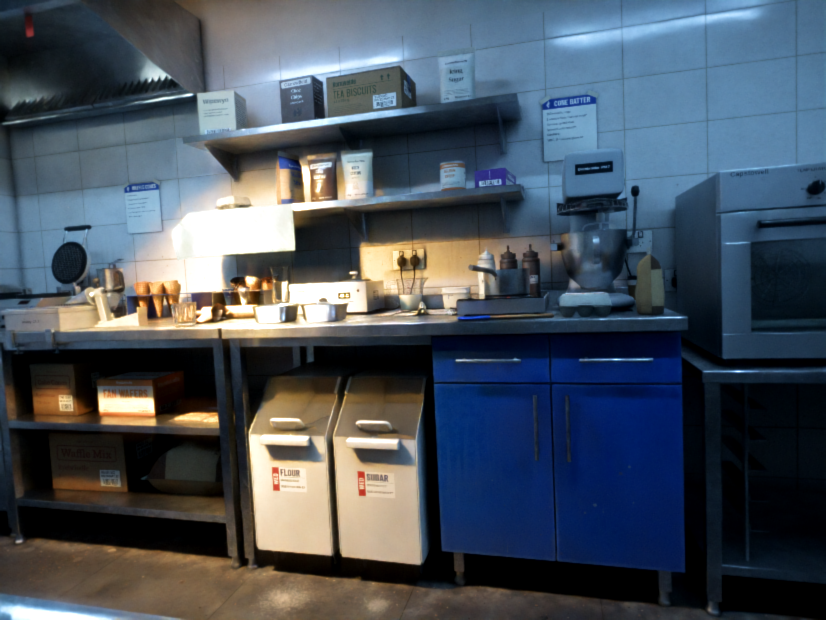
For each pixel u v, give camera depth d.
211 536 2.243
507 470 1.698
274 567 1.977
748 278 1.514
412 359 2.446
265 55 2.521
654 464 1.584
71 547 2.207
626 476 1.607
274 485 1.889
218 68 2.589
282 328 1.825
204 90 2.597
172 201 2.710
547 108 2.211
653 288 1.574
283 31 2.489
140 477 2.321
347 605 1.728
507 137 2.266
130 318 2.175
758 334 1.518
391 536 1.789
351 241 2.480
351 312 2.345
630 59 2.123
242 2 2.531
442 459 1.750
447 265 2.373
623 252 1.784
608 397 1.603
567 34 2.176
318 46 2.451
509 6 2.225
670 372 1.554
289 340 1.866
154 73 2.652
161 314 2.507
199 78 2.562
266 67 2.524
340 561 1.996
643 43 2.107
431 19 2.311
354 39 2.405
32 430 2.369
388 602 1.733
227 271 2.659
